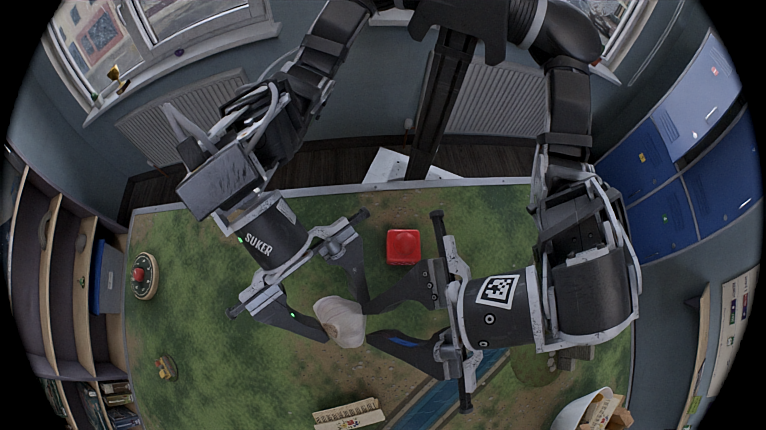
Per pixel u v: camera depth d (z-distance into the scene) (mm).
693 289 458
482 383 290
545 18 183
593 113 1191
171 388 238
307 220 381
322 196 398
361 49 868
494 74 958
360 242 233
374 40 830
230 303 321
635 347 904
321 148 1496
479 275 357
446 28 276
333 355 304
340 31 266
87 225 699
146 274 303
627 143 878
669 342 556
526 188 424
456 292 156
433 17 249
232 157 100
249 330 308
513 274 142
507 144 1595
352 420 231
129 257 324
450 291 155
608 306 85
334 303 241
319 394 279
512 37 236
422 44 859
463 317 144
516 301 124
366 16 272
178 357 268
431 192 409
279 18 658
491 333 130
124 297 288
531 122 1285
